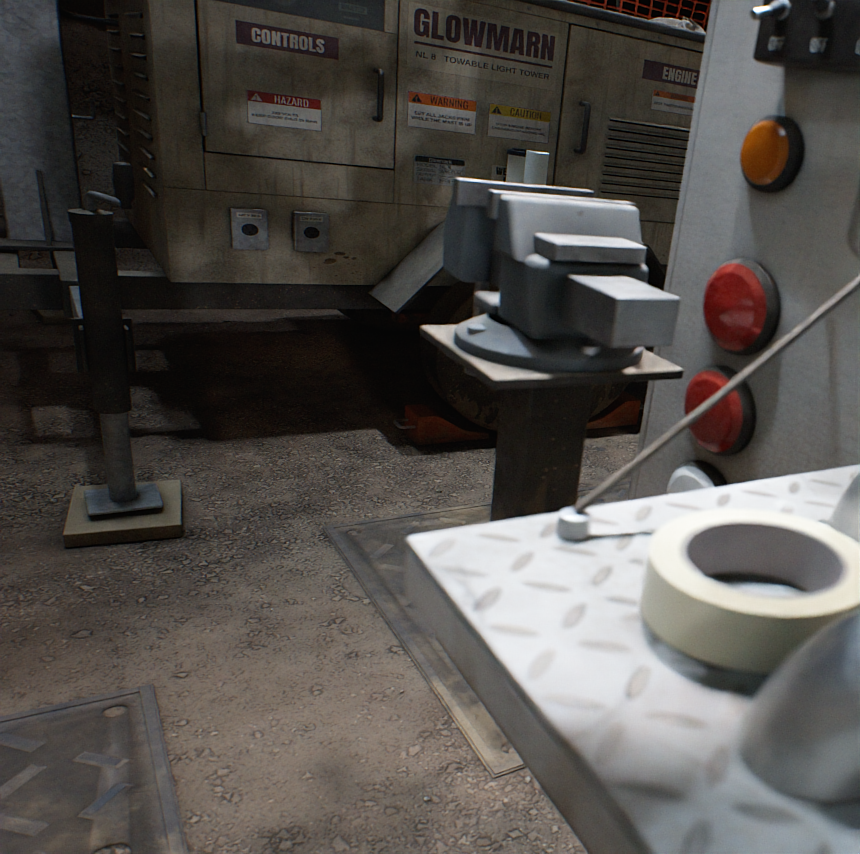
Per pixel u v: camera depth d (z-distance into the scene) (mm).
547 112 2358
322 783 1219
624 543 485
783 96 758
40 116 2065
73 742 1218
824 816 310
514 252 677
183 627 1501
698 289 888
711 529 448
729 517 460
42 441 2090
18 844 1054
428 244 2275
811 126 736
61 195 2154
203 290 2125
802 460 794
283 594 1638
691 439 928
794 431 798
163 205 1953
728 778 321
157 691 1344
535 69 2287
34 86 2035
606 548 477
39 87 2041
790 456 806
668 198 2721
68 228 2192
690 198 880
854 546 449
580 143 2450
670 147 2644
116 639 1445
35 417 2211
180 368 2702
